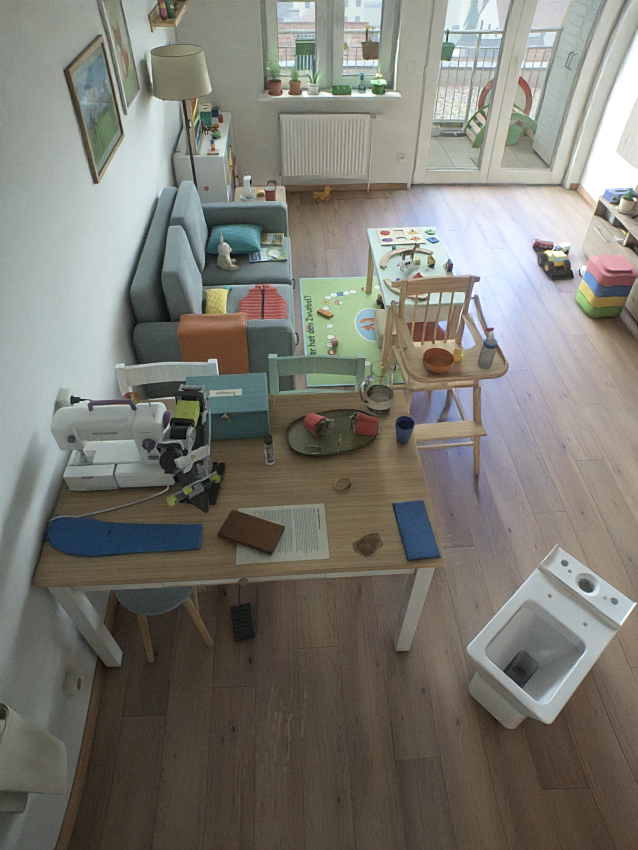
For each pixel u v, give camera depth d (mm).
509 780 1950
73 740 1908
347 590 2472
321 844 1820
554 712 1753
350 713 2117
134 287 2771
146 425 1760
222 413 1985
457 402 3070
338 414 2172
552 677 1926
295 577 1819
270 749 2026
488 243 4650
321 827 1853
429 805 1898
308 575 1815
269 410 2198
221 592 2463
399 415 2183
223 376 2119
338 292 4115
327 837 1833
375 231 3773
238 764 1988
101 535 1783
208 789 1929
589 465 2980
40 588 1740
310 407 2211
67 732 1863
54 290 1947
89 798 1908
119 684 2181
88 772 1961
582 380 3458
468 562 2572
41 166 1847
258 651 2283
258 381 2100
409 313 3259
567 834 1854
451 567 2554
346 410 2173
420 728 2078
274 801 1906
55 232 1963
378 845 1819
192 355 2863
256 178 5229
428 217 4969
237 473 1976
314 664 2247
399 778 1958
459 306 3232
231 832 1841
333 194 5284
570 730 2064
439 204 5154
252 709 2125
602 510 2775
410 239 3680
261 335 2831
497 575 2527
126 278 2843
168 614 2390
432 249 3608
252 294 3295
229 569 1714
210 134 4362
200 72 3342
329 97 4631
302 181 5277
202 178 4146
